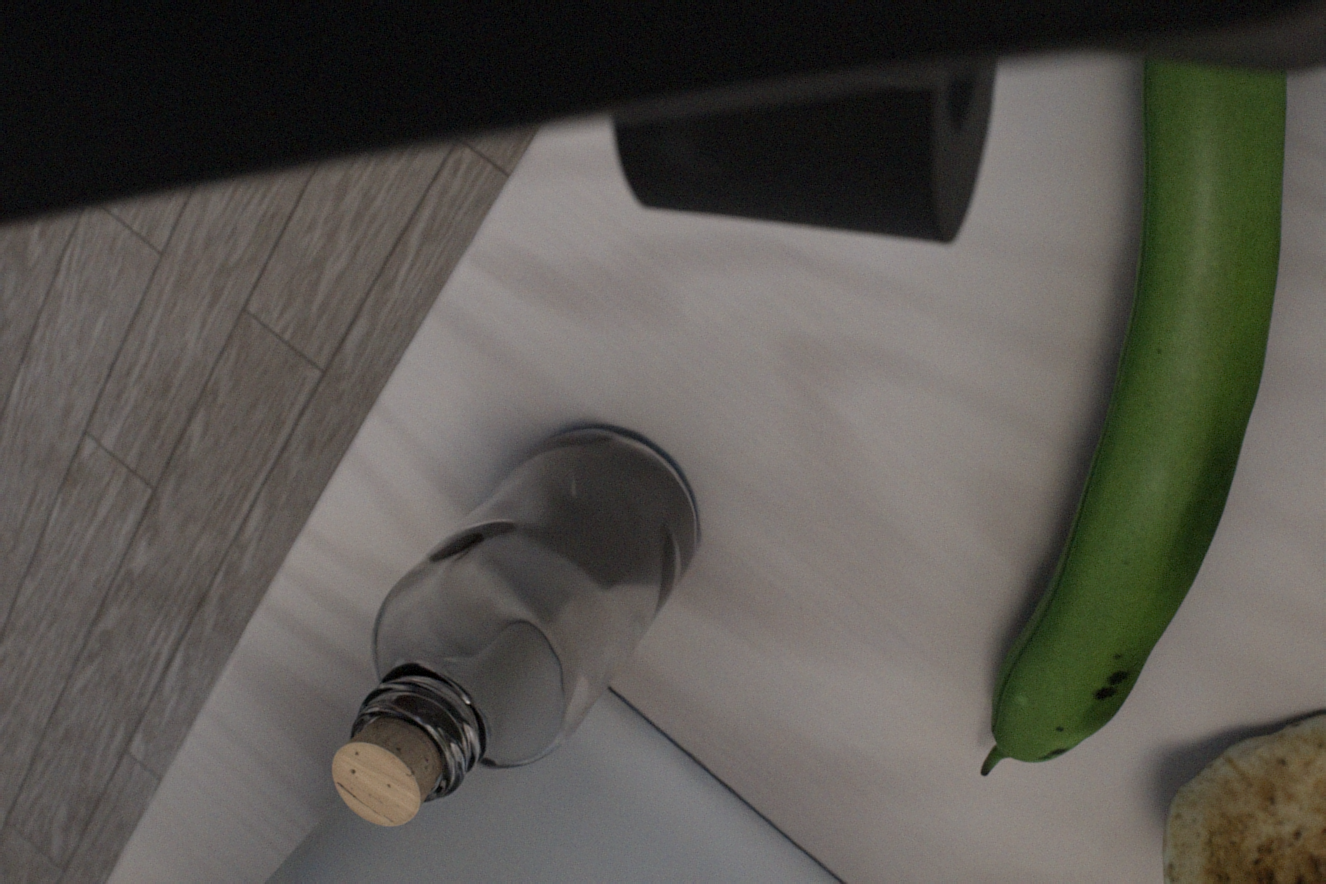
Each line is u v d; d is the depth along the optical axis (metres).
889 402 0.280
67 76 0.050
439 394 0.310
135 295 1.479
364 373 1.427
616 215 0.283
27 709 1.781
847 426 0.285
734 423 0.292
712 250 0.280
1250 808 0.269
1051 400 0.270
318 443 1.475
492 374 0.305
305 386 1.454
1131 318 0.237
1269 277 0.229
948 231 0.086
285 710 0.359
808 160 0.081
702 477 0.299
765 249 0.276
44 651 1.728
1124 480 0.241
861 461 0.287
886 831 0.318
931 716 0.303
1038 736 0.272
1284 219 0.245
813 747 0.315
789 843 0.324
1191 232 0.225
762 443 0.292
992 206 0.260
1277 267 0.231
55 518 1.636
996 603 0.289
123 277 1.476
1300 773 0.270
